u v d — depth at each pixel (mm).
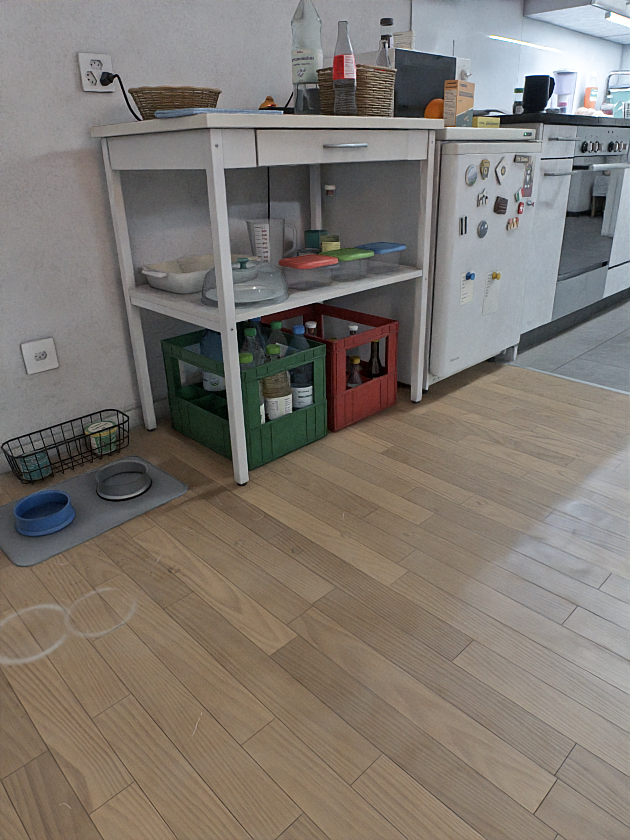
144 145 1372
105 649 1032
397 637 1043
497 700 916
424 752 839
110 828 750
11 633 1070
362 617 1090
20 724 894
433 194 1760
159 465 1641
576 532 1309
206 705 922
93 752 850
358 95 1486
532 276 2250
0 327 1517
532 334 2505
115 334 1748
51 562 1258
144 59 1572
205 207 1835
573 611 1087
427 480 1532
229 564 1240
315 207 2044
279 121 1261
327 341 1697
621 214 2696
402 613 1097
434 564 1223
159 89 1352
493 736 859
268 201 1964
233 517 1400
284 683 958
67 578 1209
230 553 1274
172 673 981
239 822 755
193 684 960
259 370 1517
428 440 1739
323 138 1381
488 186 1825
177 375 1814
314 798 782
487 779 799
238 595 1153
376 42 2124
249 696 936
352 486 1514
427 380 2002
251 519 1390
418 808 766
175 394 1776
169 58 1619
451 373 2129
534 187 2023
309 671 979
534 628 1052
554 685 938
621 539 1280
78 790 797
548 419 1850
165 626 1080
